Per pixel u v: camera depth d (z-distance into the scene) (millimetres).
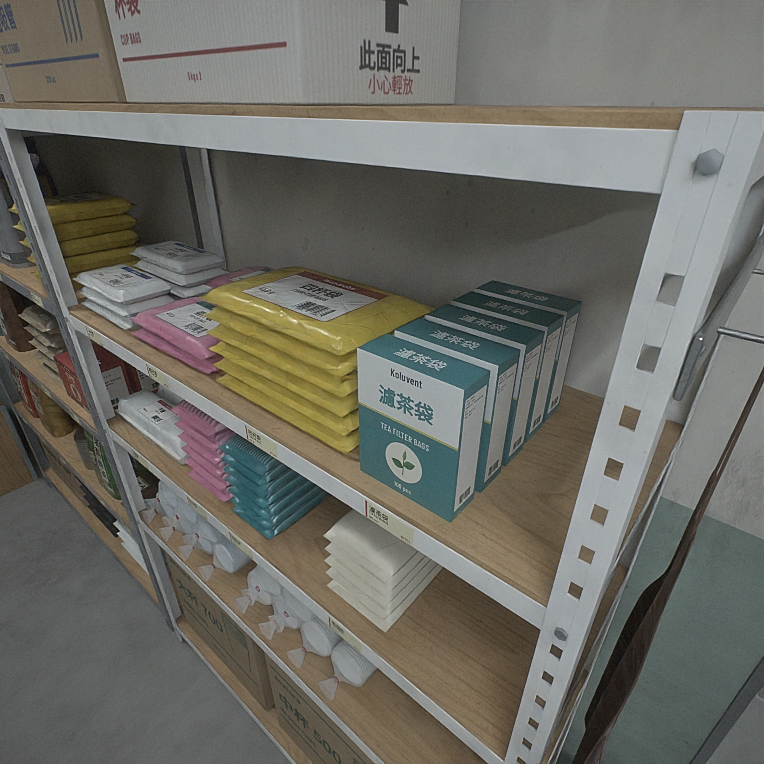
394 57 555
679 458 806
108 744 1555
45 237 1114
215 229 1416
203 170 1342
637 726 1103
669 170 284
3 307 1814
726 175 268
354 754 1155
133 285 1056
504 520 589
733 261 645
